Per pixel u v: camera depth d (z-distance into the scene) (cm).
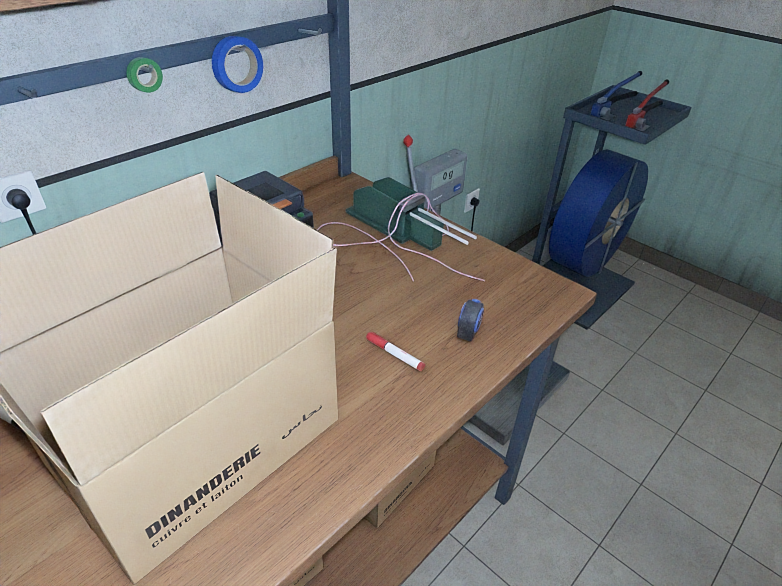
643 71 254.9
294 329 75.5
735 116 237.5
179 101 124.3
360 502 85.0
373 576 145.1
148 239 84.9
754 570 170.0
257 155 146.5
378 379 104.5
